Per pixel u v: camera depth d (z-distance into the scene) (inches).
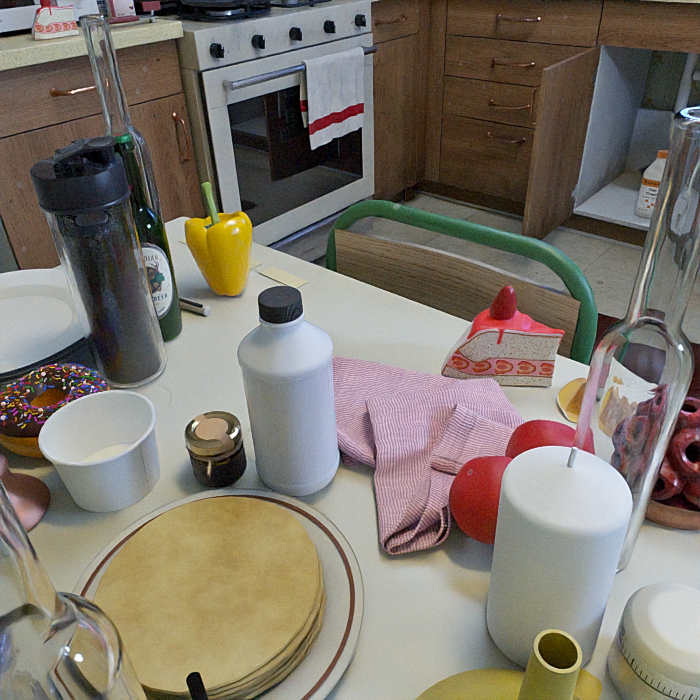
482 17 96.33
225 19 73.86
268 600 15.80
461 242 103.50
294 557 16.82
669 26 81.36
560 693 9.76
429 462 20.87
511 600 14.82
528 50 94.15
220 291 30.96
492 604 15.86
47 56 58.40
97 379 23.39
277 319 17.16
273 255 35.06
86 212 21.00
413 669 15.80
